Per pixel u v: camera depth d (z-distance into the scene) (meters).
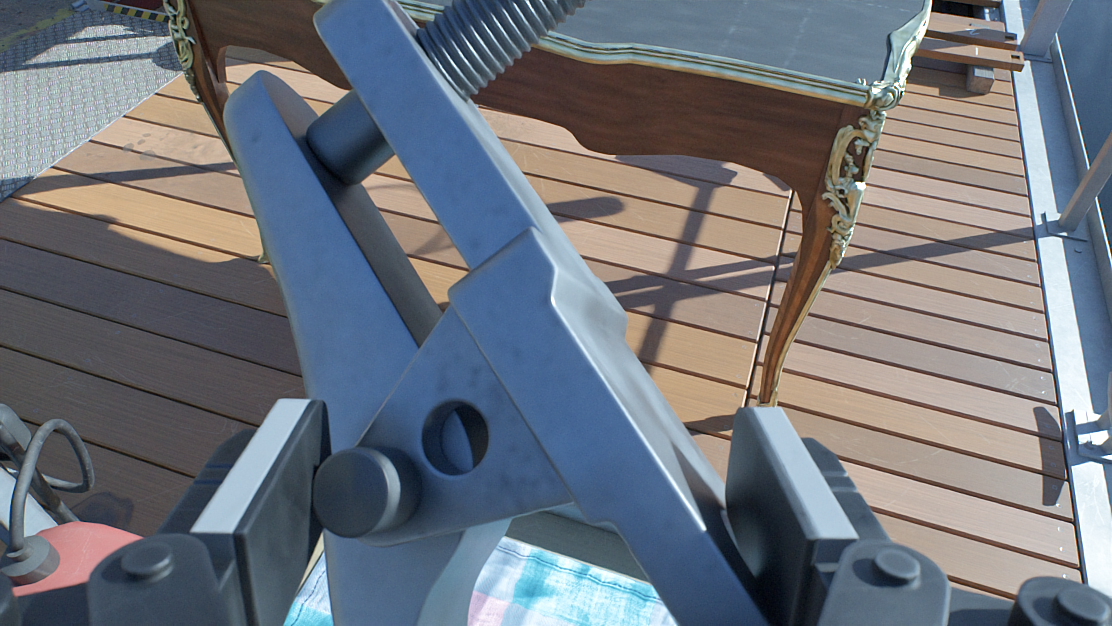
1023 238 2.067
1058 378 1.720
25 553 0.676
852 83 1.052
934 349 1.777
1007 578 1.386
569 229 2.055
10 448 0.791
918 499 1.497
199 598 0.081
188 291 1.862
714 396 1.666
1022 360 1.758
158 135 2.329
